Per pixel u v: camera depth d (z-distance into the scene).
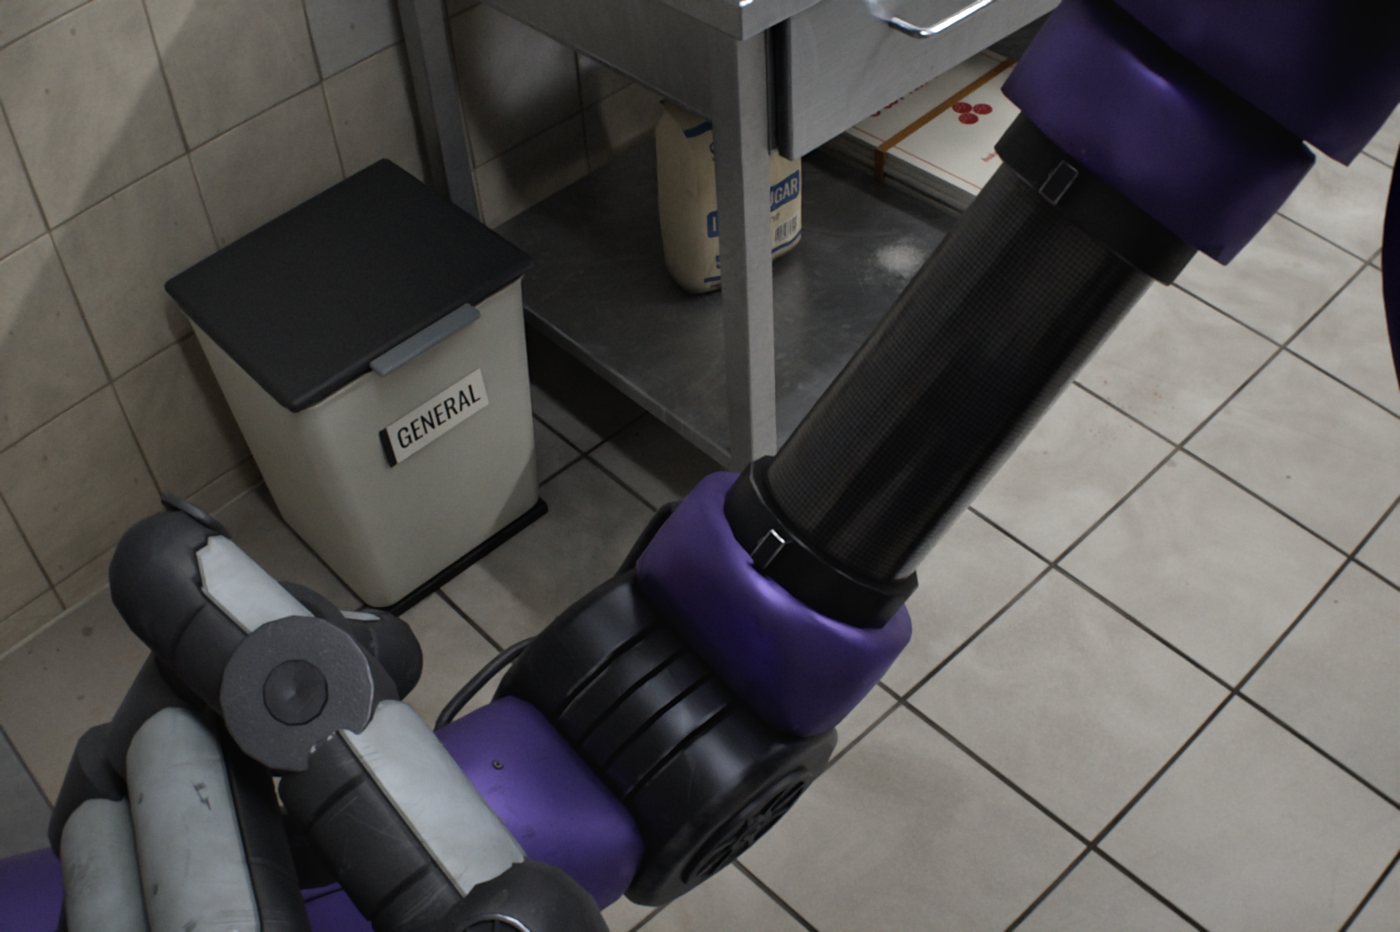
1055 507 2.029
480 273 1.725
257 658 0.266
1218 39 0.456
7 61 1.498
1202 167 0.484
